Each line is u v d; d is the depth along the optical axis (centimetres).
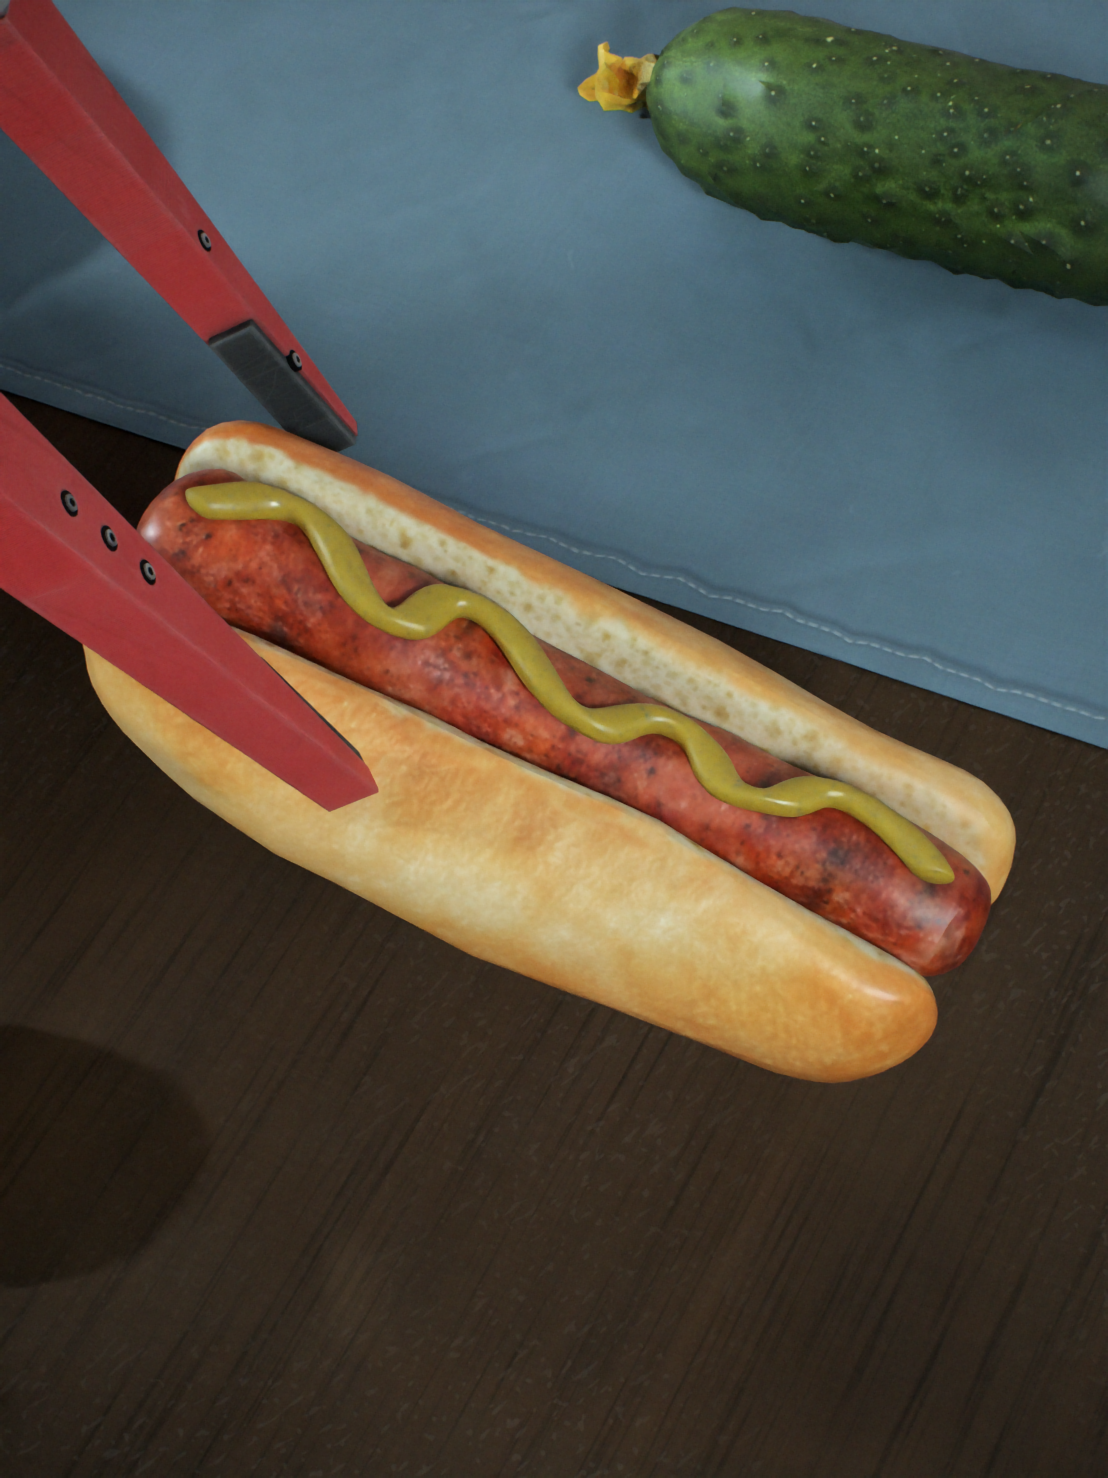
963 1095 51.2
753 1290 49.3
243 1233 51.1
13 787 57.8
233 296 44.0
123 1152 52.4
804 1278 49.4
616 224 65.8
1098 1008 52.0
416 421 62.7
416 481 61.6
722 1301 49.3
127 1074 53.4
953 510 59.5
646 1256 49.9
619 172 66.9
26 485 35.1
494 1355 49.1
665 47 64.0
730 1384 48.3
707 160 63.2
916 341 62.5
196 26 71.9
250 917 55.2
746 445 61.2
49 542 35.4
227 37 71.5
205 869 56.0
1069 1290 48.7
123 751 58.1
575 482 61.1
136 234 42.8
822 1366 48.3
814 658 57.6
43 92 40.5
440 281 65.3
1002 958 52.8
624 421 62.0
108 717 58.6
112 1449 48.8
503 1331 49.4
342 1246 50.7
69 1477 48.6
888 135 60.6
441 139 68.3
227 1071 53.2
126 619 37.2
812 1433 47.6
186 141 69.2
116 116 41.9
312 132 68.9
